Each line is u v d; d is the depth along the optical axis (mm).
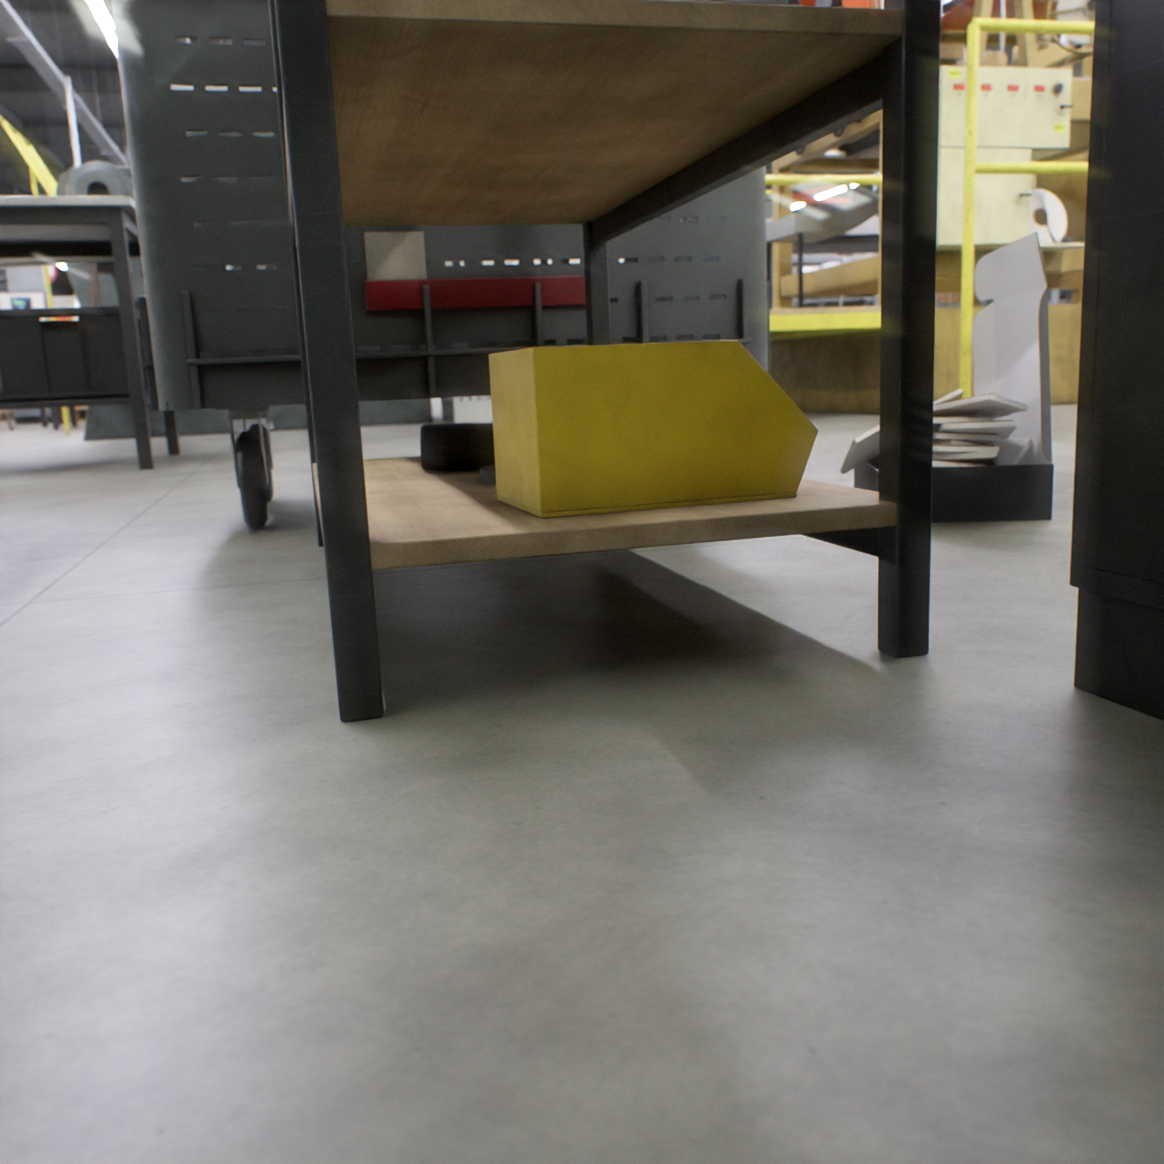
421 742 695
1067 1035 365
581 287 1747
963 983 399
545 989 407
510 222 1562
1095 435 700
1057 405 4998
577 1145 323
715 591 1131
